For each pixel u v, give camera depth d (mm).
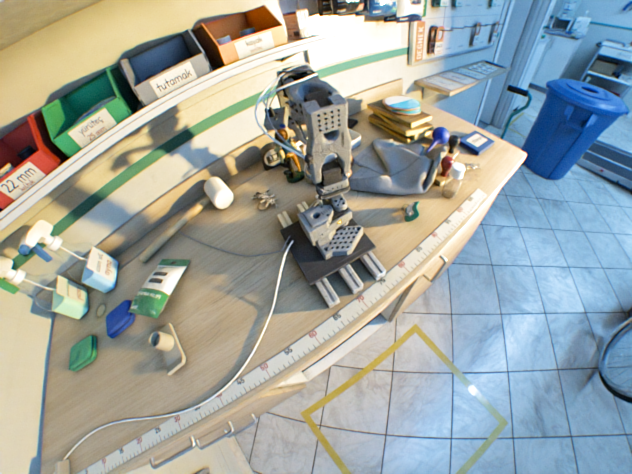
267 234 486
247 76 470
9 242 322
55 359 362
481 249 1248
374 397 912
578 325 839
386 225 452
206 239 508
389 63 685
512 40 1311
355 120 686
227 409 291
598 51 1600
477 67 879
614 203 1196
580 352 765
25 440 238
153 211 537
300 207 488
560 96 1040
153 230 566
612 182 1314
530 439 632
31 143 263
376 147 573
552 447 587
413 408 846
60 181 237
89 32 236
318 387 982
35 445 247
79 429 269
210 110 486
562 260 1068
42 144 208
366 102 736
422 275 587
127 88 301
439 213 447
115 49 276
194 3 301
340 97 237
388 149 549
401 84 764
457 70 860
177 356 343
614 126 1782
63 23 207
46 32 200
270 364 330
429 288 1183
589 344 770
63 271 446
